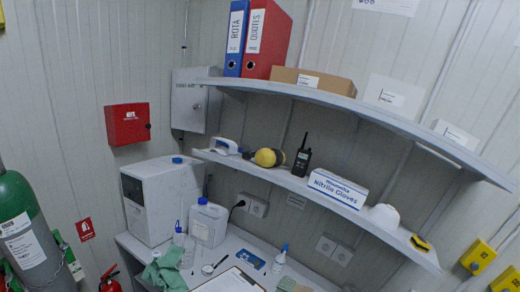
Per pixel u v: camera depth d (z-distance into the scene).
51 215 0.878
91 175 0.914
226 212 1.089
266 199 1.024
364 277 0.870
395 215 0.522
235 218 1.272
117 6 0.419
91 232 1.118
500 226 0.333
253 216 1.169
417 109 0.293
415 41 0.244
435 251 0.519
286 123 0.719
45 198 0.806
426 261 0.450
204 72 0.690
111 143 0.847
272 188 0.982
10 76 0.392
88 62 0.539
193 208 1.100
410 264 0.671
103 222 1.144
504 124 0.200
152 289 1.501
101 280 1.390
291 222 1.018
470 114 0.260
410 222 0.598
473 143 0.245
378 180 0.614
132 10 0.461
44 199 0.805
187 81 0.768
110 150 0.899
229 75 0.553
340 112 0.563
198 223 1.127
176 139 1.133
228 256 1.159
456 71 0.220
